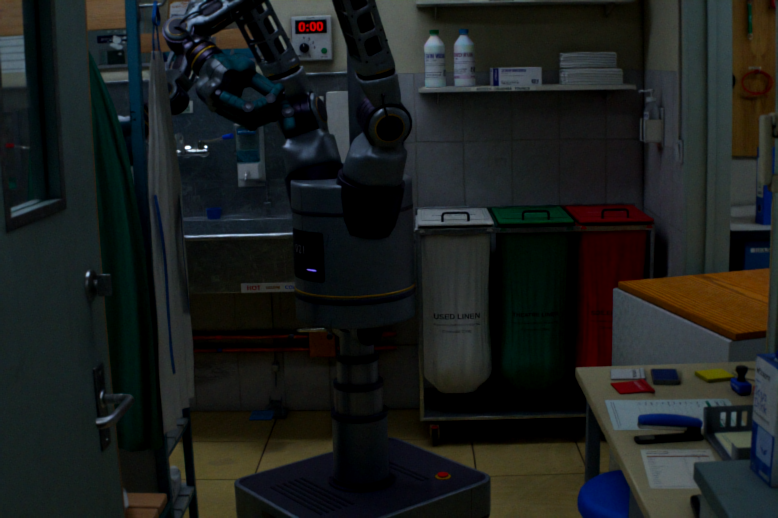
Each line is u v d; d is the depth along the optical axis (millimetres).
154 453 2800
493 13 4448
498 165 4565
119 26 2584
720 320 3051
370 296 2966
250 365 4757
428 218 4237
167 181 2640
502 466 4055
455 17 4455
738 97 4467
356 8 2663
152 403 2700
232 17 2549
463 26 4461
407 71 4502
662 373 2663
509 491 3812
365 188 2881
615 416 2392
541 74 4299
